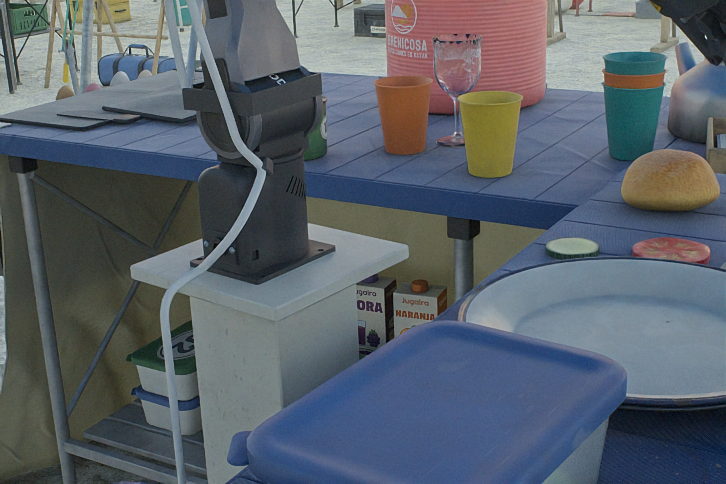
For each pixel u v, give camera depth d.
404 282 2.057
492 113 1.342
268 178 0.834
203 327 0.891
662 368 0.698
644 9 8.774
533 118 1.693
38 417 2.207
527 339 0.588
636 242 0.952
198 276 0.847
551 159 1.456
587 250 0.920
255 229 0.831
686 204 0.998
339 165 1.469
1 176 1.826
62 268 2.029
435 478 0.462
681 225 0.991
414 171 1.425
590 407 0.512
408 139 1.497
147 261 0.885
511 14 1.683
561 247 0.931
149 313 2.368
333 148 1.560
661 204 1.003
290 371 0.856
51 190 1.832
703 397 0.623
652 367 0.700
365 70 7.051
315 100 0.853
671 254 0.899
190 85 0.834
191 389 1.900
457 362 0.568
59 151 1.677
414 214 2.156
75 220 2.011
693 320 0.768
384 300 2.040
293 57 0.847
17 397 2.104
